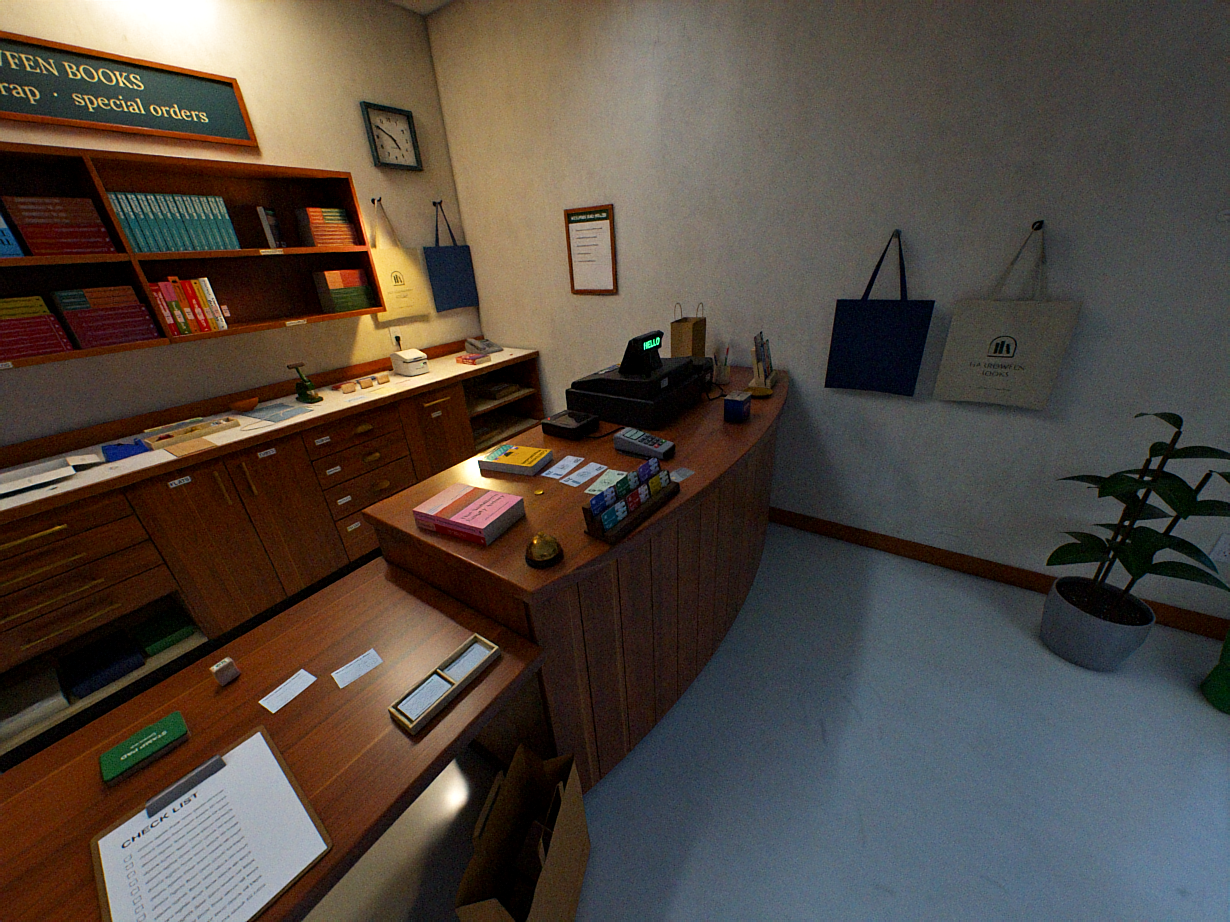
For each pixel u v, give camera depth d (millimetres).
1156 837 1216
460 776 1464
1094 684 1627
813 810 1321
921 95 1649
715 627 1660
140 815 706
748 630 1945
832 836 1261
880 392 2098
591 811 1352
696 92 2045
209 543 1858
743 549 1750
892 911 1114
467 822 1343
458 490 1200
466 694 876
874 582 2167
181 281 1878
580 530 1083
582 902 1164
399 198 2759
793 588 2162
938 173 1704
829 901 1138
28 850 674
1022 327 1708
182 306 1897
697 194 2211
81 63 1690
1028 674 1679
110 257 1685
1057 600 1703
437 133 2876
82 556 1566
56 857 664
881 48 1660
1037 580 2030
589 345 2936
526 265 2971
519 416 3545
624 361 1697
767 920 1113
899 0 1588
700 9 1918
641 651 1279
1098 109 1438
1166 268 1486
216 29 1971
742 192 2098
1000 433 1905
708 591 1519
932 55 1595
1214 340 1487
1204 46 1290
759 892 1162
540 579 929
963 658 1757
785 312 2195
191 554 1816
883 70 1679
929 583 2140
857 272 1968
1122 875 1150
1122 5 1340
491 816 988
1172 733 1458
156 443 1803
